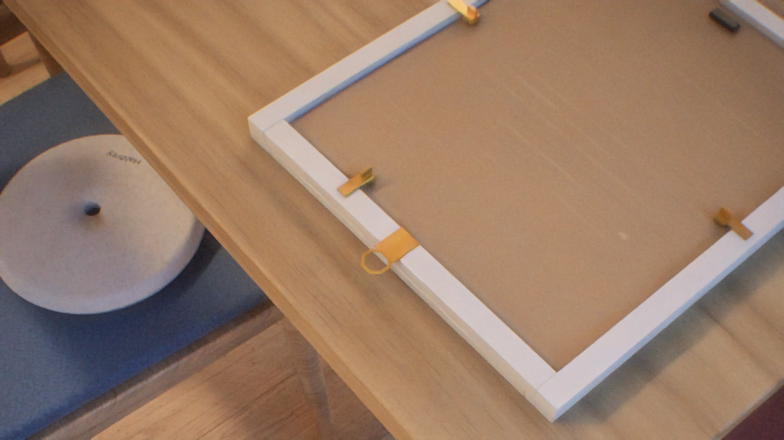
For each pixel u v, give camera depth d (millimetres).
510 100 589
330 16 637
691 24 620
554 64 602
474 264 537
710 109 588
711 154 572
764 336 534
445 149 571
